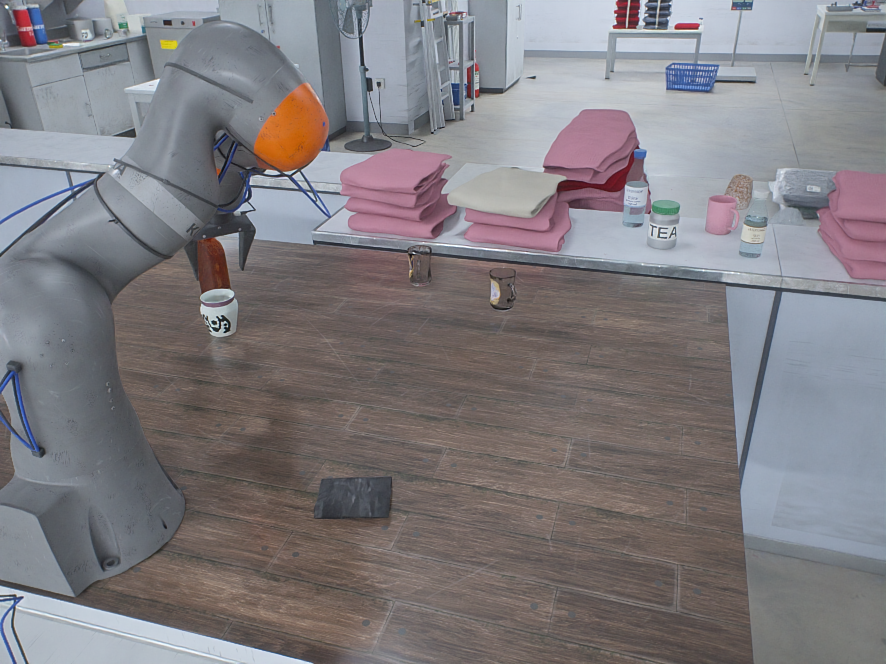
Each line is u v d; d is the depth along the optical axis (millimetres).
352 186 2232
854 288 1868
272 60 1010
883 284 1864
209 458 1326
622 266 2023
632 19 8855
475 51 8265
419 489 1240
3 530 1027
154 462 1157
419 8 6838
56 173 3061
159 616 1025
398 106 6885
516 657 955
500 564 1092
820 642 2024
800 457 2135
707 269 1961
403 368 1580
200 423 1420
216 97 994
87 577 1070
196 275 1594
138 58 6947
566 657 953
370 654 963
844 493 2145
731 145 6390
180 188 985
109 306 1020
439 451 1328
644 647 965
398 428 1392
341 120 6990
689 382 1509
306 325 1760
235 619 1017
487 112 7728
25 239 1008
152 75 7150
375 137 6919
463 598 1039
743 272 1940
